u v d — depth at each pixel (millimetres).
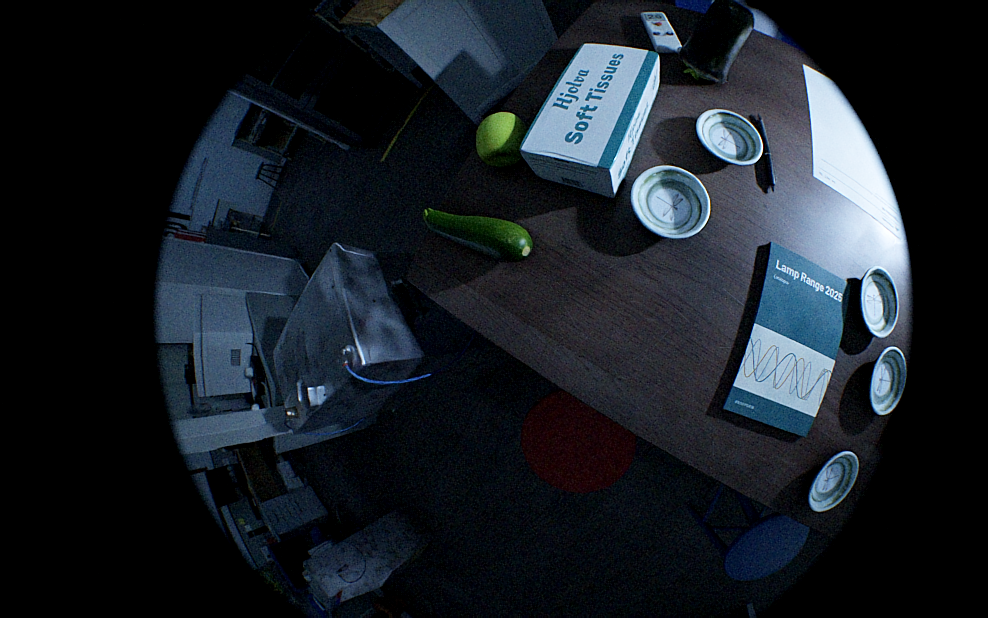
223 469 1376
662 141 289
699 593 735
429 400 1312
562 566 1018
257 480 1697
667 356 285
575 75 260
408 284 490
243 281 1091
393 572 959
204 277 804
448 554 1274
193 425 374
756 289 247
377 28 465
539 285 342
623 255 307
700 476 848
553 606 1009
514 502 1127
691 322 277
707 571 750
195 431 368
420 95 1529
